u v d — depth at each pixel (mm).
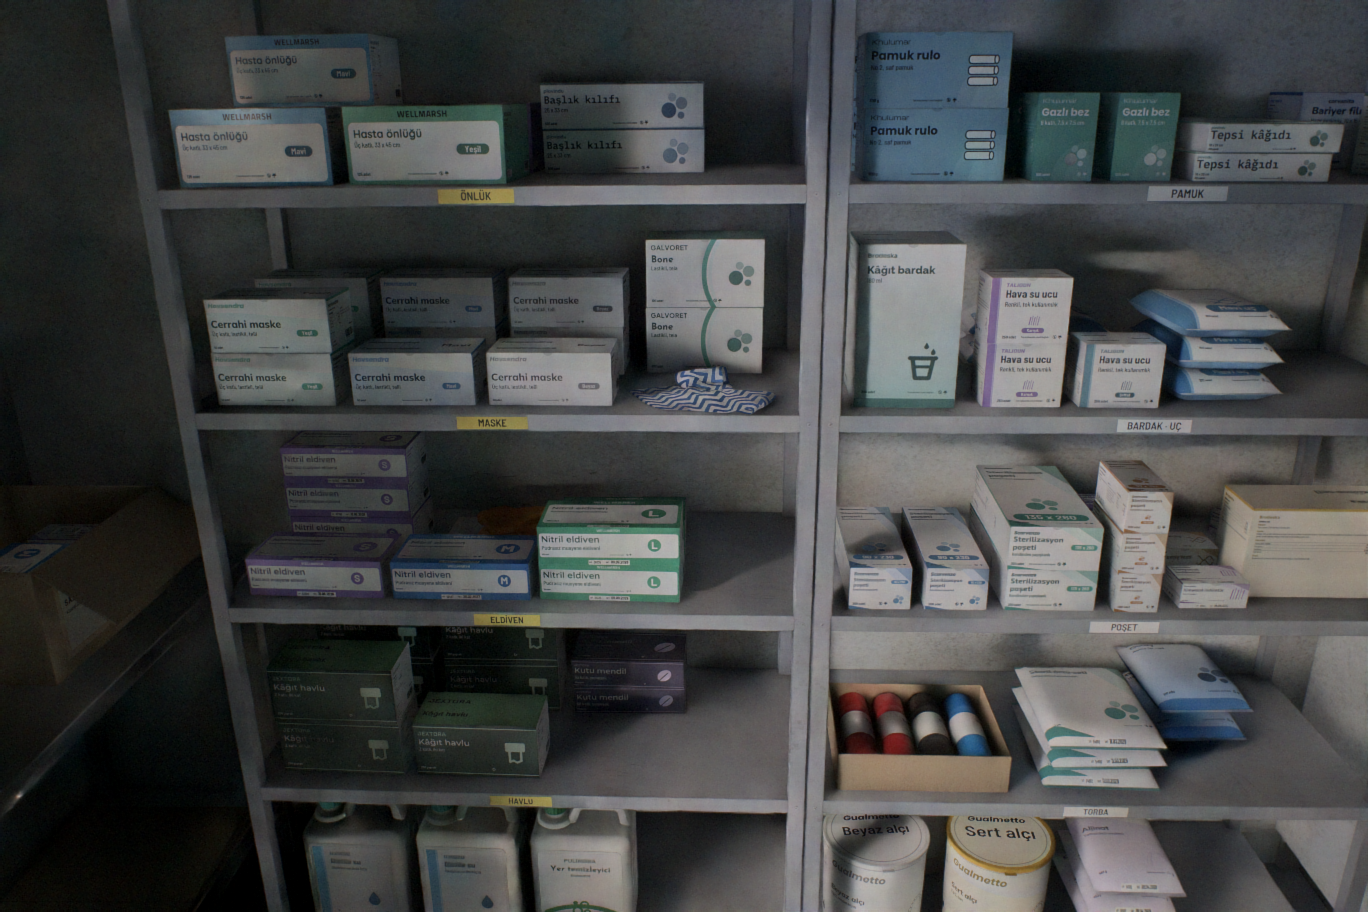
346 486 1911
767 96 1867
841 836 1995
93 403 2124
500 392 1641
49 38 1887
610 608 1727
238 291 1674
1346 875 1838
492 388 1639
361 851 1964
